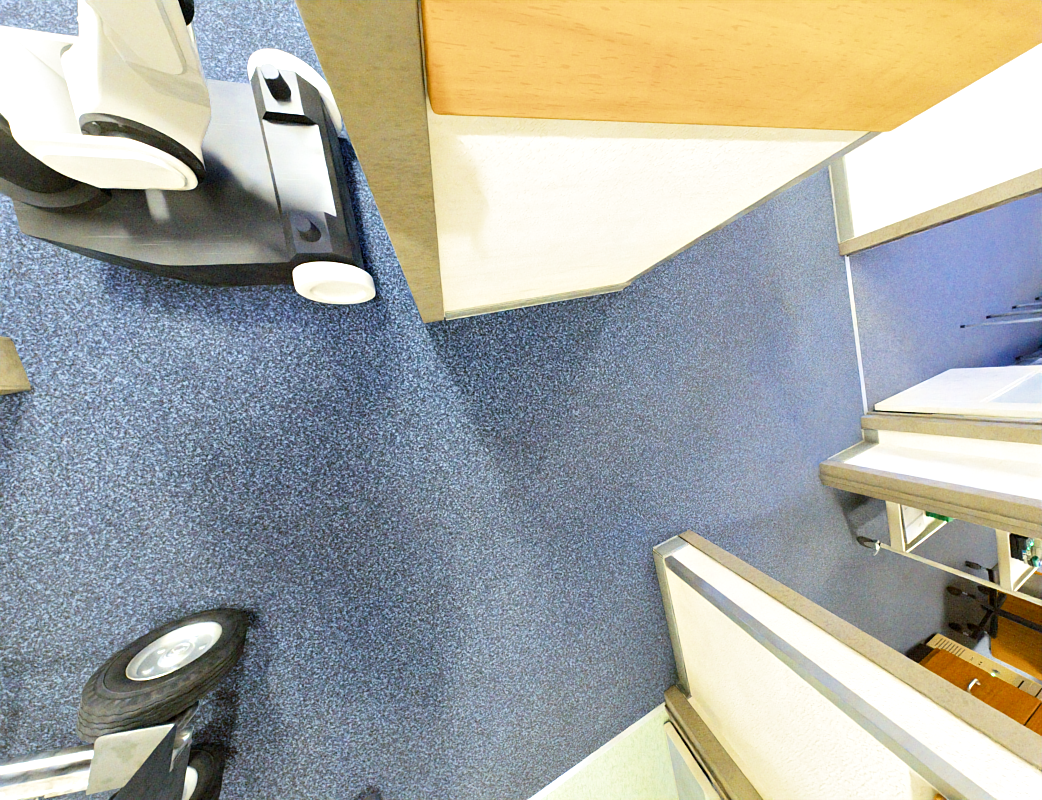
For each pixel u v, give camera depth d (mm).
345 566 848
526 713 1035
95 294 677
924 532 1555
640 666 1188
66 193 530
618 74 228
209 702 757
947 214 1203
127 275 693
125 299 693
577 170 361
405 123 235
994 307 2116
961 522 2024
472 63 195
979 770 492
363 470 858
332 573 839
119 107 425
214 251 612
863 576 1668
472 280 657
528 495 1021
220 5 736
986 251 2060
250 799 789
